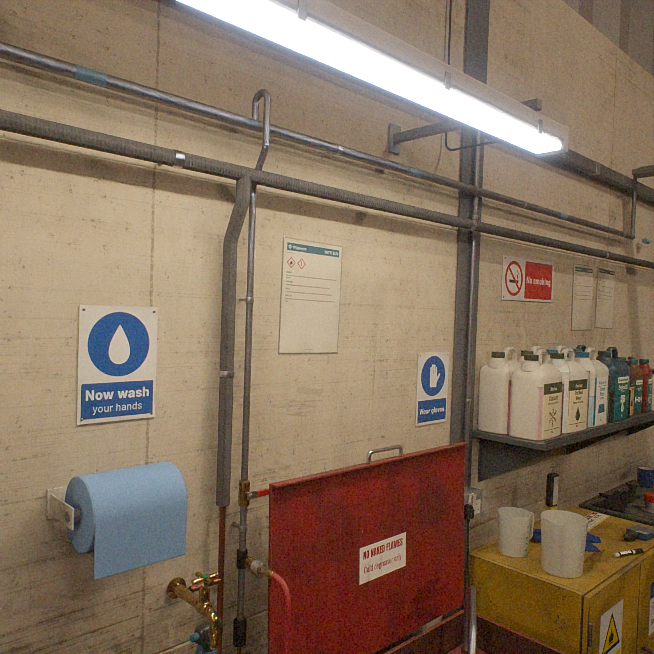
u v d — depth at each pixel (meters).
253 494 1.433
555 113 2.556
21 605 1.153
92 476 1.131
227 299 1.398
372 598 1.694
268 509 1.563
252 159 1.484
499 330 2.314
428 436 2.028
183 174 1.359
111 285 1.249
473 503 2.135
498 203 2.274
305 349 1.624
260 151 1.500
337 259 1.692
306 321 1.622
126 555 1.118
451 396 2.111
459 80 1.277
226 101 1.426
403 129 1.875
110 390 1.252
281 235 1.555
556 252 2.611
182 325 1.367
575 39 2.655
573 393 2.204
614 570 2.094
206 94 1.388
